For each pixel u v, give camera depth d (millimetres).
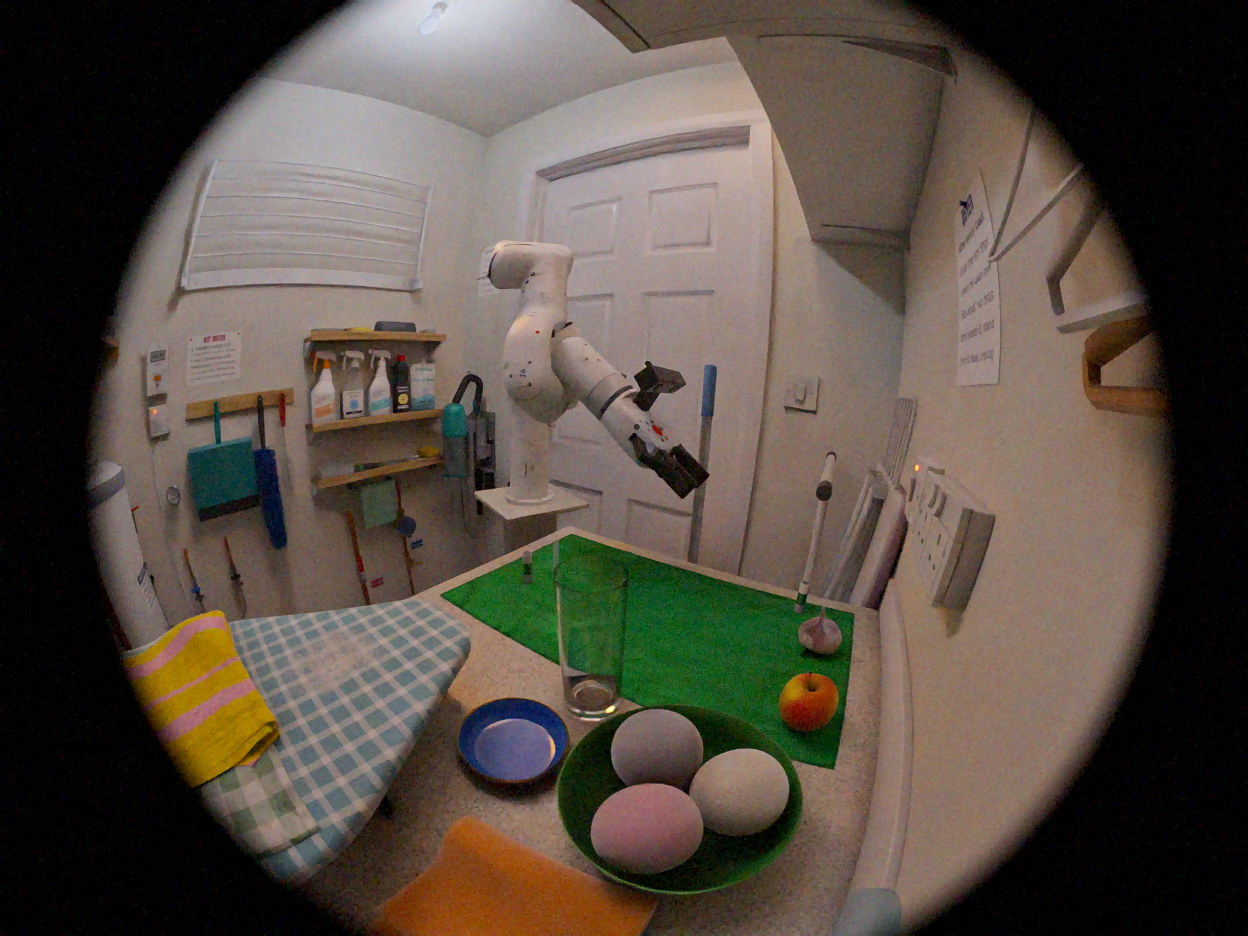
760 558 1062
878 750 266
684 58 780
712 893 153
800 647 438
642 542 1337
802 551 997
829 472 669
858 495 898
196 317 565
